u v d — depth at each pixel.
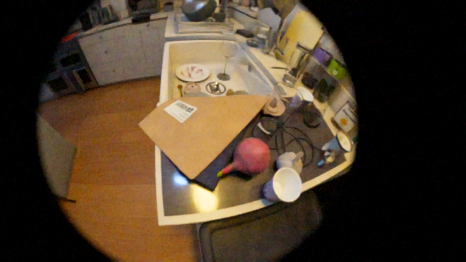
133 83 1.889
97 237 0.750
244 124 0.296
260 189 0.246
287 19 0.532
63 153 1.006
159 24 1.286
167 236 0.842
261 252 0.322
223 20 0.757
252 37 0.762
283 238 0.343
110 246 0.727
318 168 0.264
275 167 0.273
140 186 1.072
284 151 0.296
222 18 0.745
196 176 0.238
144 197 1.018
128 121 1.477
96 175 1.085
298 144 0.307
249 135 0.322
